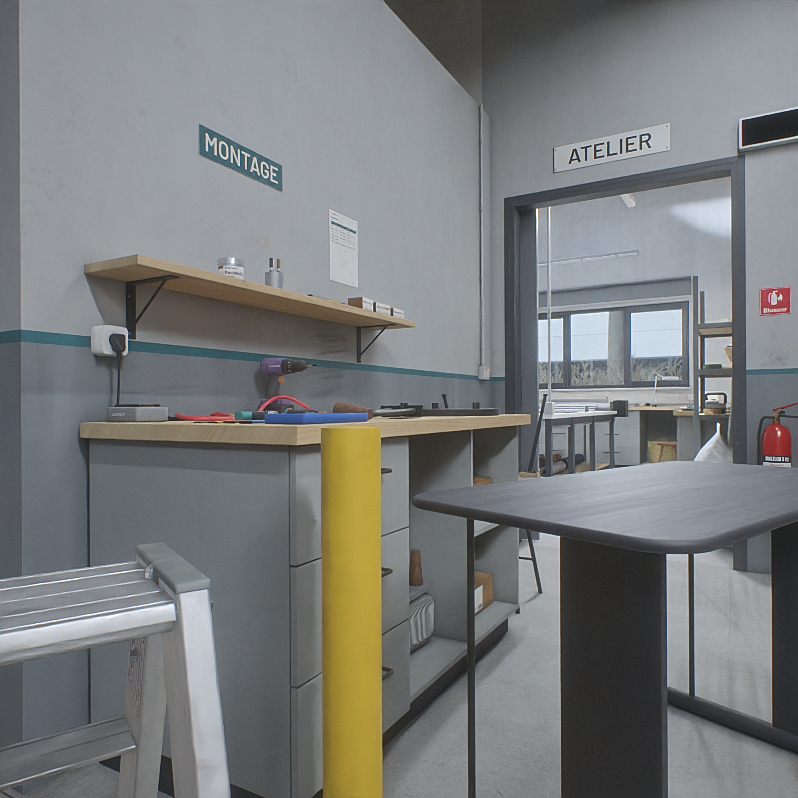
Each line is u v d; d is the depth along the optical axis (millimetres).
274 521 1290
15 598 591
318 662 1324
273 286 2058
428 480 2179
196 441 1371
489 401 4114
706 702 1814
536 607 2822
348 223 2680
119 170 1711
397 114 3061
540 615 2715
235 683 1347
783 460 3189
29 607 564
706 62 3500
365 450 1075
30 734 1493
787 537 1646
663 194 8727
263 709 1307
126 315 1724
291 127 2353
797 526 1627
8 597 594
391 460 1596
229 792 537
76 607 564
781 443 3191
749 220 3395
